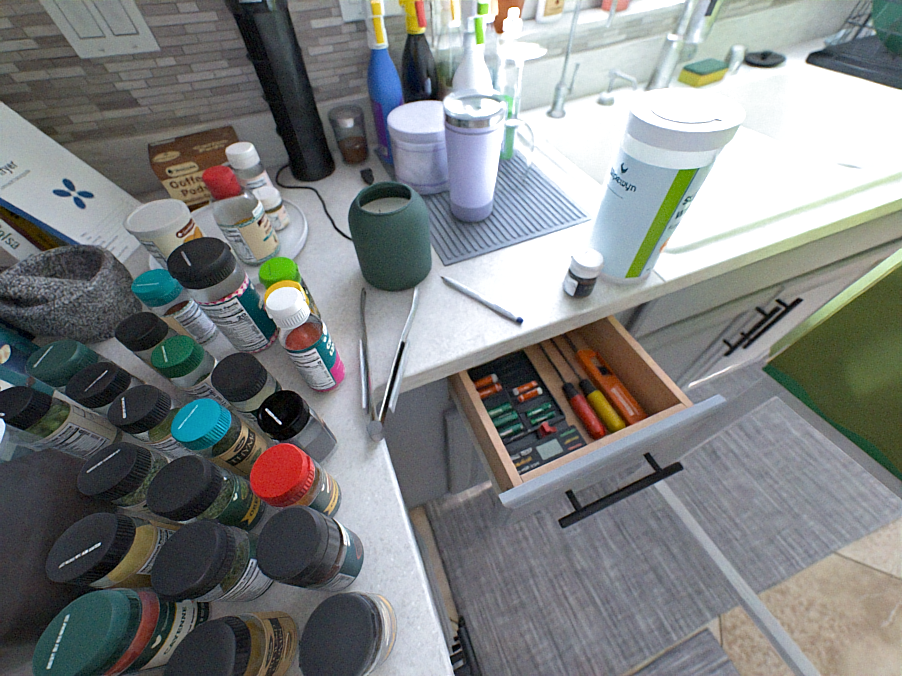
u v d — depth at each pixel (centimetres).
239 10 53.3
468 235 60.7
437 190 67.9
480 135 50.1
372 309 51.8
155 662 26.1
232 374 32.8
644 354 53.9
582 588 103.8
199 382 40.9
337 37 68.2
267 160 77.6
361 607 22.1
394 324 49.9
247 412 35.0
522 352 64.7
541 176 70.9
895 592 102.4
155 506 26.1
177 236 48.1
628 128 40.3
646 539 110.6
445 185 67.8
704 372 114.9
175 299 46.8
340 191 71.5
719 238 58.2
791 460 123.6
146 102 65.1
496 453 46.3
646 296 53.9
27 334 50.0
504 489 48.6
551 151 75.9
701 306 69.9
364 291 52.9
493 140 51.5
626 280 53.4
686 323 74.9
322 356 38.0
